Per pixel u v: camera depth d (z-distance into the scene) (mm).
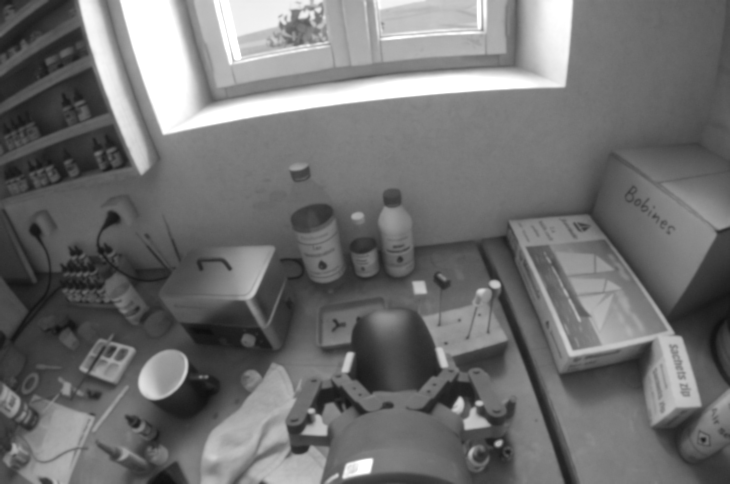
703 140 576
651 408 331
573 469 309
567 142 595
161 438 378
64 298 621
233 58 692
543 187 653
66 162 514
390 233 583
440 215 684
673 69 500
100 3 382
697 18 433
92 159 559
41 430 338
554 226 639
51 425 353
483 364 465
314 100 590
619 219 555
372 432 128
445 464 110
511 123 571
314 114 550
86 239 689
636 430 322
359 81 707
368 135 577
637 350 395
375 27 657
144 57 487
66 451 318
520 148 601
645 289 490
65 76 396
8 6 312
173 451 363
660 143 596
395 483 101
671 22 446
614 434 328
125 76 470
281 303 539
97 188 606
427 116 560
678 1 420
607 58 498
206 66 700
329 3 623
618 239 563
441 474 103
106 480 300
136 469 314
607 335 407
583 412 368
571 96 541
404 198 656
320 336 535
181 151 573
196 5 597
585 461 310
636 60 496
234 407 433
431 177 631
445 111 556
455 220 693
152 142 553
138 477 318
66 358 491
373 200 656
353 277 664
